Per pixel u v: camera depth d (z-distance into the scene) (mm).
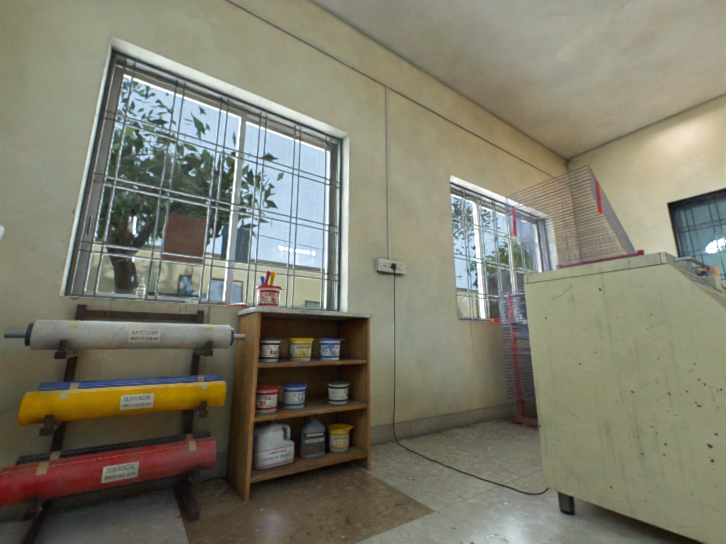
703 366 964
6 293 1274
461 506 1286
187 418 1497
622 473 1087
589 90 3257
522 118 3668
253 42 2080
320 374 1922
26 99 1409
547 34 2667
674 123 3591
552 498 1355
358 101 2502
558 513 1237
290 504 1297
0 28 1402
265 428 1502
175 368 1542
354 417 1789
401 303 2392
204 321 1646
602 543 1053
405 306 2408
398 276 2421
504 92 3288
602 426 1148
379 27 2613
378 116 2596
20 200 1343
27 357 1276
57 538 1068
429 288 2580
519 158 3748
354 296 2174
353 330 1901
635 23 2572
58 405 1075
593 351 1197
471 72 3046
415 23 2579
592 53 2841
